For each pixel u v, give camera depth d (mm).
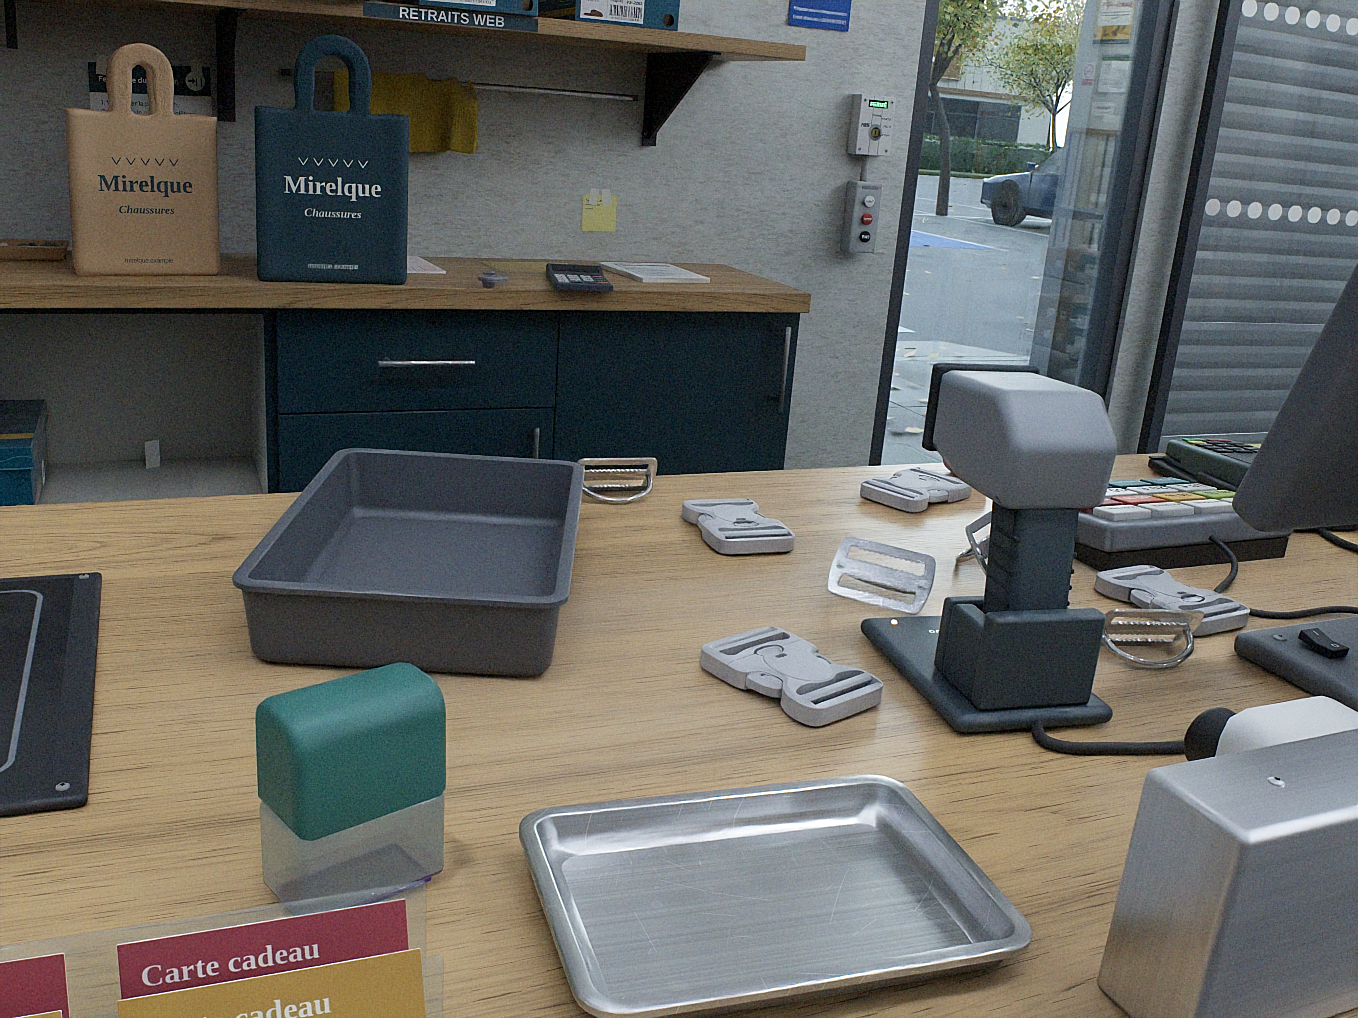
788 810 543
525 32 2104
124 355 2305
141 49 1891
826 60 2688
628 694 658
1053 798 587
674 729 625
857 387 2989
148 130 1932
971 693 651
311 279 2049
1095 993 452
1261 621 832
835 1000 439
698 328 2354
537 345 2240
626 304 2245
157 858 486
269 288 1994
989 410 632
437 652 653
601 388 2315
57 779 523
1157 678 729
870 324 2947
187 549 807
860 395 3000
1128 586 841
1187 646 751
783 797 542
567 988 434
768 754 608
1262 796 411
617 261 2640
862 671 675
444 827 525
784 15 2618
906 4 2719
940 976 451
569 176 2550
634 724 627
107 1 1948
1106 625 748
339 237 2041
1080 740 646
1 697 586
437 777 469
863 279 2900
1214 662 759
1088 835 557
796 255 2812
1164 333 3253
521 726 616
